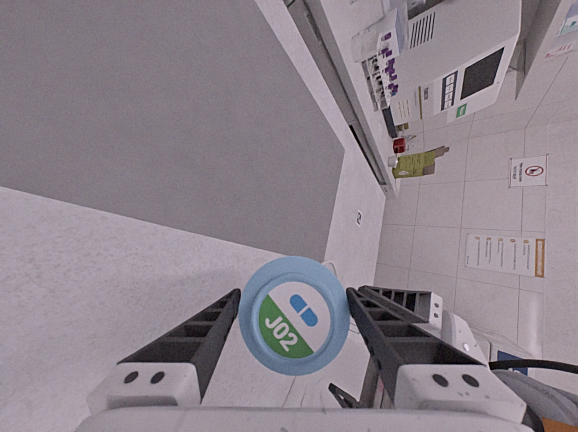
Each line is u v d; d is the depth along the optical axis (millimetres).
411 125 1536
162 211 207
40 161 142
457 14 707
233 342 299
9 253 135
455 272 1396
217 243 263
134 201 187
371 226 874
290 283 117
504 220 1302
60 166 149
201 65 227
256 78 292
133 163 184
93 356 173
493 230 1324
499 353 778
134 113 182
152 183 198
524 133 1343
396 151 1184
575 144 1187
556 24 672
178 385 65
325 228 514
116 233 179
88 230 164
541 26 744
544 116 1235
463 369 68
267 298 116
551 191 1203
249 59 280
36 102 138
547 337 1083
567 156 1196
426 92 750
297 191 400
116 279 182
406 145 1214
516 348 799
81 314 165
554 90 1078
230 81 258
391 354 76
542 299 1124
